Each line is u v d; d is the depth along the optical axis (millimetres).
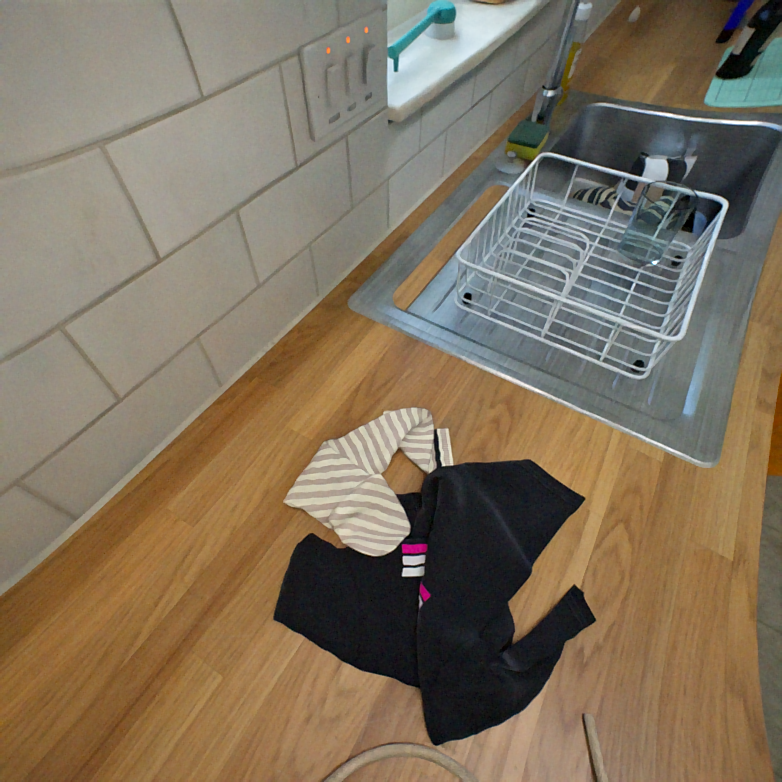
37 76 304
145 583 433
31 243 328
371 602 422
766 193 848
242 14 393
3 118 299
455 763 353
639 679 395
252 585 433
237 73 407
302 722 372
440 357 608
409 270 713
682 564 452
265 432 533
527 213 809
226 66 396
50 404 387
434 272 714
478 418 550
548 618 410
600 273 724
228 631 410
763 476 512
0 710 386
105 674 392
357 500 456
